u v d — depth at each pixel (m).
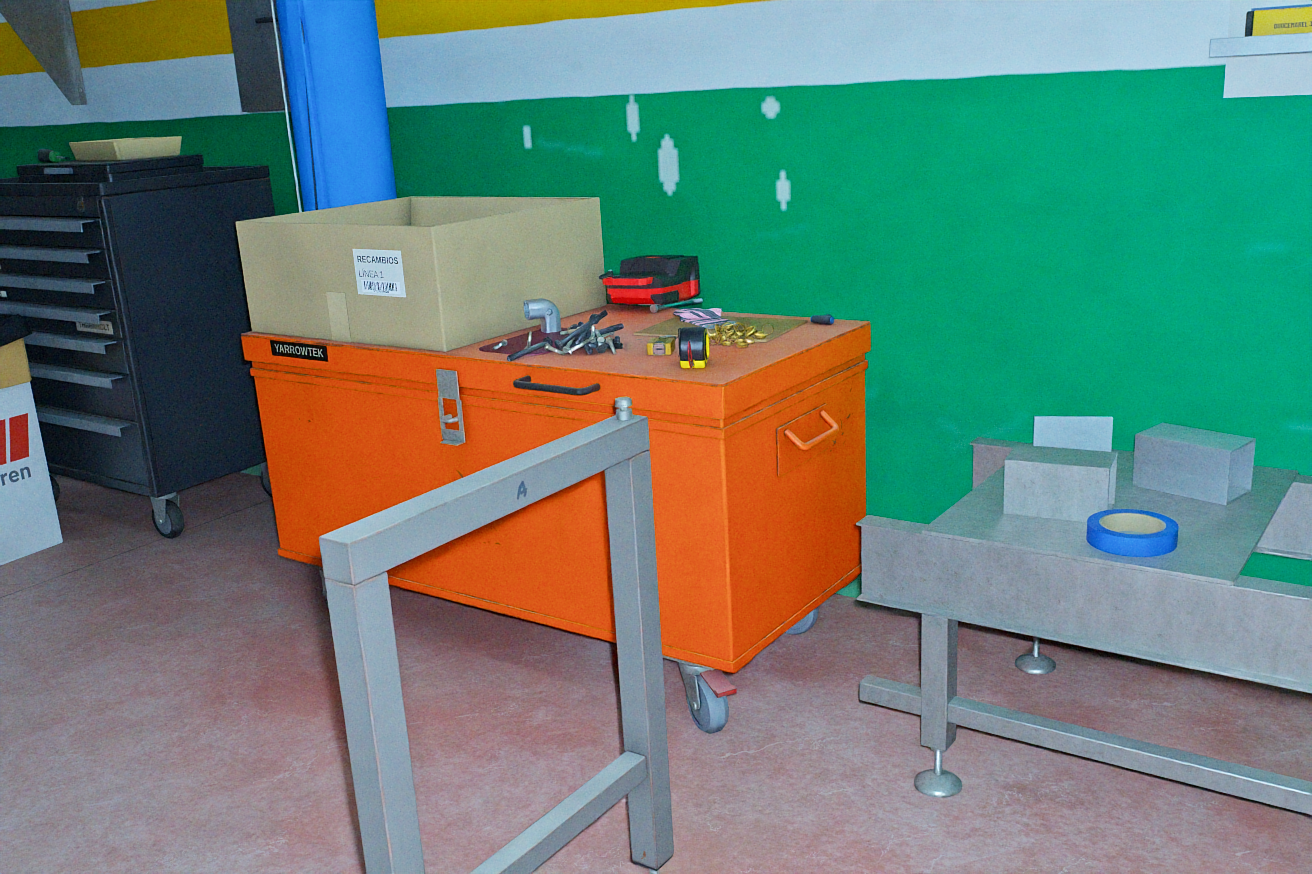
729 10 2.299
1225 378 1.973
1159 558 1.560
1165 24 1.886
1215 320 1.958
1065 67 1.986
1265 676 1.501
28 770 2.010
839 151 2.249
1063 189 2.039
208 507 3.284
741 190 2.387
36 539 3.015
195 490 3.437
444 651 2.353
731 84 2.338
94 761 2.026
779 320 2.179
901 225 2.218
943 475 2.303
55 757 2.046
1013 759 1.877
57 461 3.159
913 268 2.227
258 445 3.159
